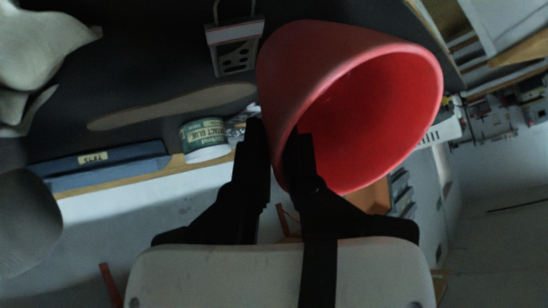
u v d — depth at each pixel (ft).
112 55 0.506
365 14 0.666
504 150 8.635
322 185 0.292
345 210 0.273
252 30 0.596
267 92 0.383
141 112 0.922
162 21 0.468
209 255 0.204
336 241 0.188
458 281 5.207
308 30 0.370
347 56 0.252
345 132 0.569
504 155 8.660
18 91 0.343
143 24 0.450
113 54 0.504
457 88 3.330
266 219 2.710
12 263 0.369
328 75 0.255
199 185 2.341
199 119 1.304
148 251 0.220
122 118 0.902
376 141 0.514
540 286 2.570
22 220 0.417
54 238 0.539
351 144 0.547
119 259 1.664
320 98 0.643
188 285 0.186
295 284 0.172
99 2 0.323
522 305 2.581
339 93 0.613
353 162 0.524
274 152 0.327
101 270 1.512
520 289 3.084
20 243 0.396
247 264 0.192
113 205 1.774
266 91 0.391
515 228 5.636
